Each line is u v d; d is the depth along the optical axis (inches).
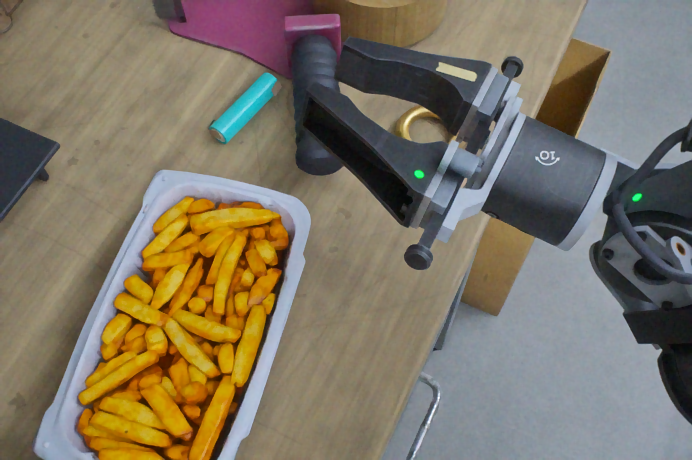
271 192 20.43
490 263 51.43
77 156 22.93
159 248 19.74
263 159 22.85
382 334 20.24
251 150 23.00
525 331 57.60
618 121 66.60
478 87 16.59
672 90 68.16
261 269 19.23
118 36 25.13
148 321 18.62
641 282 15.27
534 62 24.53
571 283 59.43
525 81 24.17
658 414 54.62
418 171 14.44
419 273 21.07
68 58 24.70
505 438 53.88
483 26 25.25
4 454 18.83
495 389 55.53
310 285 20.92
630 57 69.94
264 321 18.82
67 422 17.62
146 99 23.91
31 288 20.92
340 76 17.08
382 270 21.12
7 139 20.04
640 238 14.20
